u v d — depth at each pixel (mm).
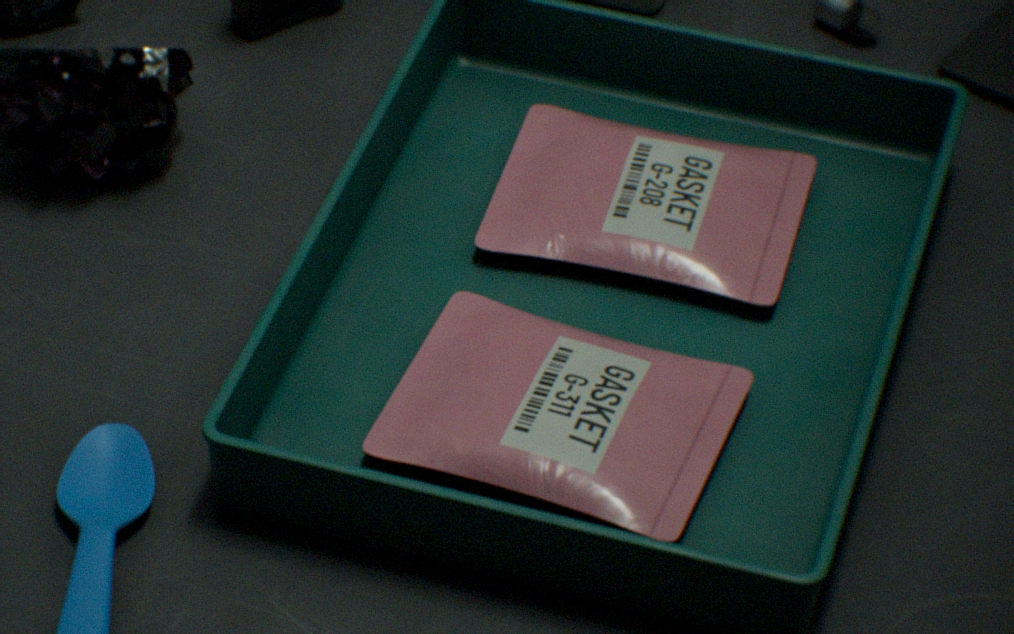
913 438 1116
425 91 1250
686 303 1165
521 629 1037
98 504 1073
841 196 1219
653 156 1206
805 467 1096
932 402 1131
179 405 1119
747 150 1221
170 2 1317
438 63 1262
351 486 1042
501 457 1076
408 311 1157
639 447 1082
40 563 1054
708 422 1100
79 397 1120
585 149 1212
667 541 1054
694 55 1247
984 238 1207
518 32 1267
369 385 1124
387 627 1036
